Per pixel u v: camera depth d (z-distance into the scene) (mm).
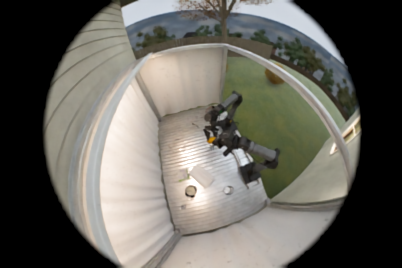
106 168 272
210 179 779
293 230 158
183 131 1155
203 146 1037
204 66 884
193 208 698
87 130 184
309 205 202
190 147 1037
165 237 398
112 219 167
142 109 835
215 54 797
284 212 365
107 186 240
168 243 349
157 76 834
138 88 771
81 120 238
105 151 298
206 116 714
